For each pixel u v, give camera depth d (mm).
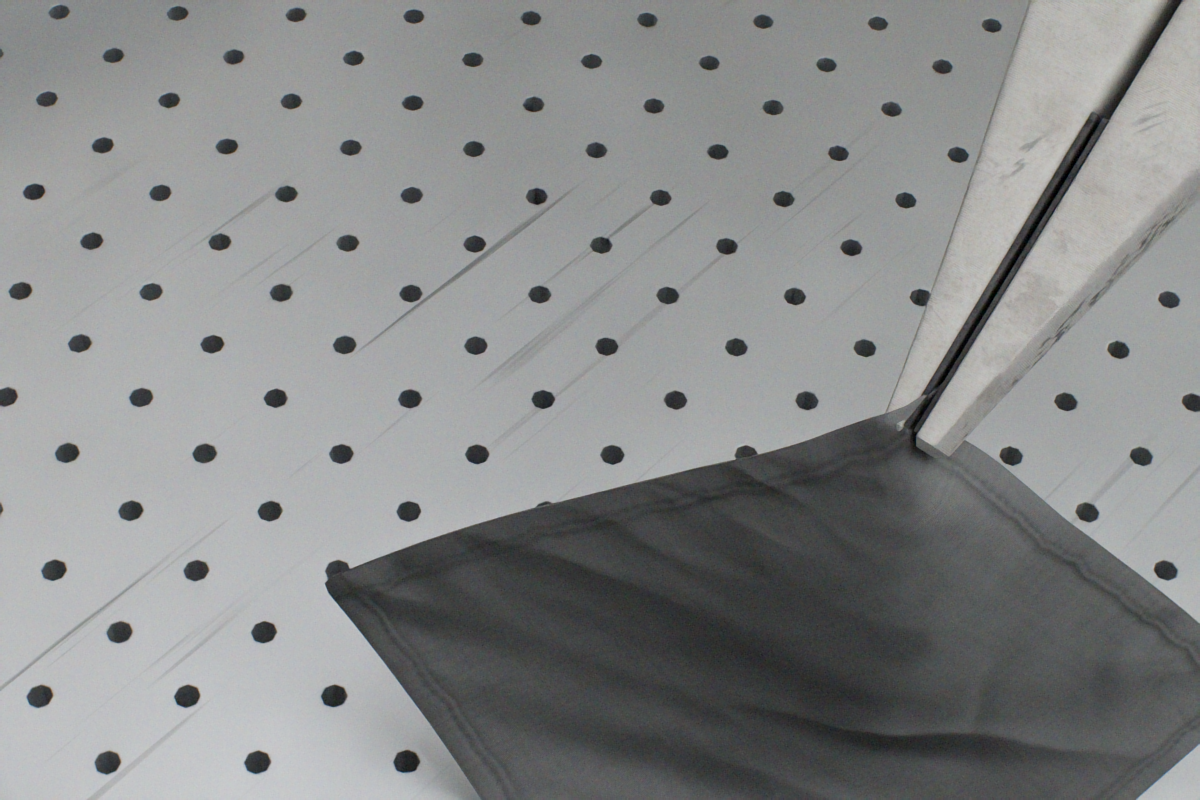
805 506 433
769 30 687
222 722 543
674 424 601
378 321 615
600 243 640
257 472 585
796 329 621
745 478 436
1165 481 598
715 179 651
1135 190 397
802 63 680
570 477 589
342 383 603
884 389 611
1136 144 398
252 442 590
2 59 664
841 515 429
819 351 617
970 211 408
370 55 673
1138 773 525
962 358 406
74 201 634
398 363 608
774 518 440
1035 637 478
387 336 613
